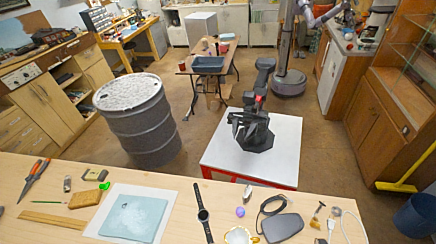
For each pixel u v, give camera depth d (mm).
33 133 2096
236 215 716
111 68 3836
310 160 2092
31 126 2073
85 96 2693
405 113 1384
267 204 737
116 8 3871
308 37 3857
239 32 4192
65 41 2411
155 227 685
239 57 4115
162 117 1895
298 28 4145
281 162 941
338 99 2287
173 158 2244
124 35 3312
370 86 1827
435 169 1422
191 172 2099
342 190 1821
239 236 658
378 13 1748
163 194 796
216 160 980
